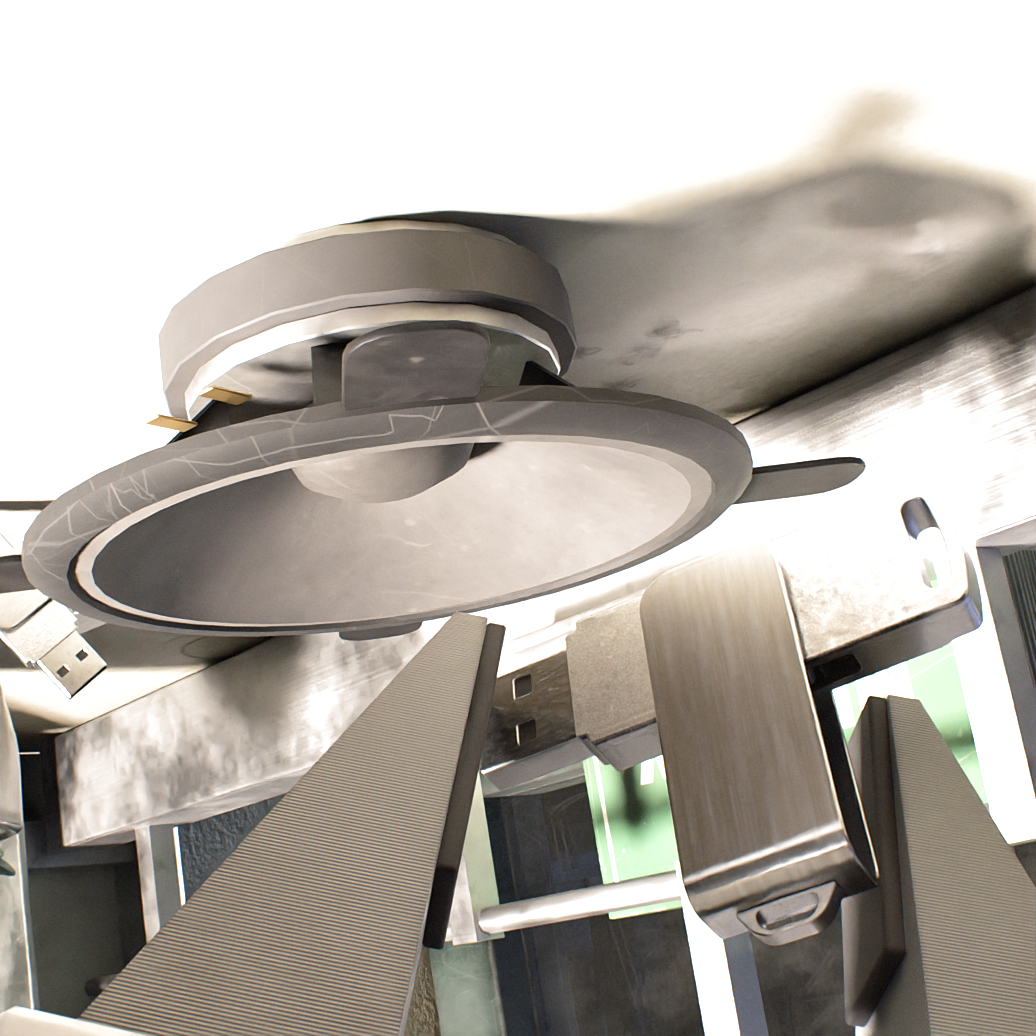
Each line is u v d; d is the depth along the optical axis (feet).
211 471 0.738
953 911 0.424
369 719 0.456
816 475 0.959
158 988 0.363
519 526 1.046
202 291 0.874
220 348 0.874
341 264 0.842
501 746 0.517
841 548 0.492
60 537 0.804
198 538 0.968
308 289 0.841
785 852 0.426
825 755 0.439
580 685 0.513
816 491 0.997
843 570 0.486
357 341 0.651
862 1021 0.444
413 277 0.844
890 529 0.486
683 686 0.482
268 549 1.024
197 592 1.011
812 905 0.436
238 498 0.966
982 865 0.441
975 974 0.405
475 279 0.860
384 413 0.721
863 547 0.488
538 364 0.934
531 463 0.989
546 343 0.920
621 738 0.493
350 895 0.397
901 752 0.480
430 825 0.423
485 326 0.873
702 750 0.462
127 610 0.976
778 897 0.431
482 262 0.868
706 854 0.438
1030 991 0.402
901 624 0.462
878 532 0.488
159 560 0.954
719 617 0.492
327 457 0.752
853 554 0.488
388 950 0.384
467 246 0.866
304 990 0.369
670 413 0.788
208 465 0.736
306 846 0.409
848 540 0.493
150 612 0.988
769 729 0.454
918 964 0.409
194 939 0.377
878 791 0.470
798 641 0.470
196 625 1.043
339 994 0.370
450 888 0.429
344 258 0.843
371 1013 0.367
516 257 0.890
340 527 1.040
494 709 0.530
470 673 0.481
